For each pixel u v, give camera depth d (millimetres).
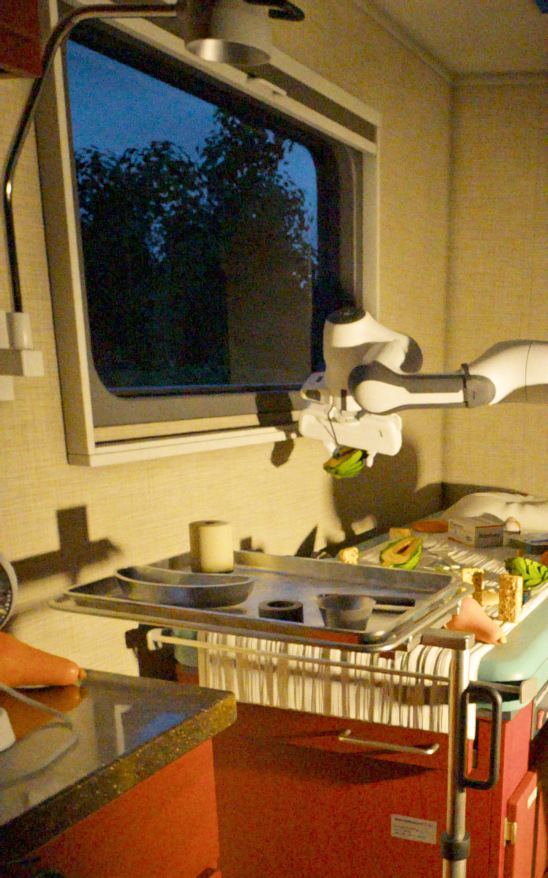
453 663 1180
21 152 1101
